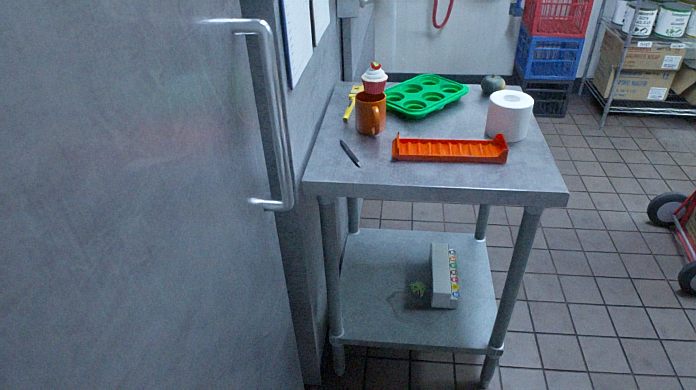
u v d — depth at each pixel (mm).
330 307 1339
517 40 3176
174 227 520
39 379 320
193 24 540
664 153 2668
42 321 323
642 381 1502
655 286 1840
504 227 2174
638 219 2187
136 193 440
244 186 751
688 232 2085
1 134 281
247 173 763
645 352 1592
